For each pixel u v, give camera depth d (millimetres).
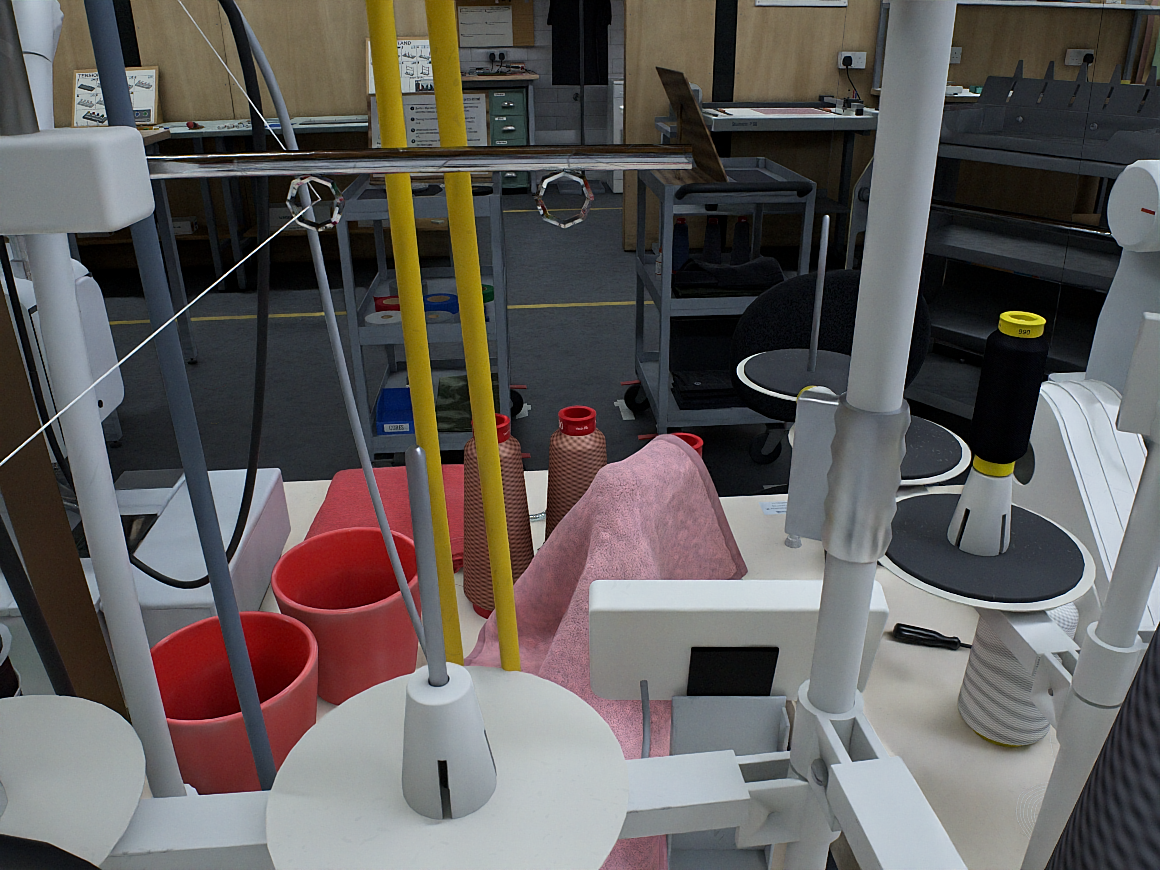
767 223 5130
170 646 542
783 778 328
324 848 278
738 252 2697
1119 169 1635
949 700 619
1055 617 533
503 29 6878
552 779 305
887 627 698
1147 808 122
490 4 6795
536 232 5665
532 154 135
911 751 576
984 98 2191
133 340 3788
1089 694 385
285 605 576
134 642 388
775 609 421
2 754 314
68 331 337
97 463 358
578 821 288
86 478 357
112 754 315
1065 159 1712
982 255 1918
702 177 2494
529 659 648
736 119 4322
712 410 2510
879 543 269
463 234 263
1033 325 428
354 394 3181
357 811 292
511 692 346
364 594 674
